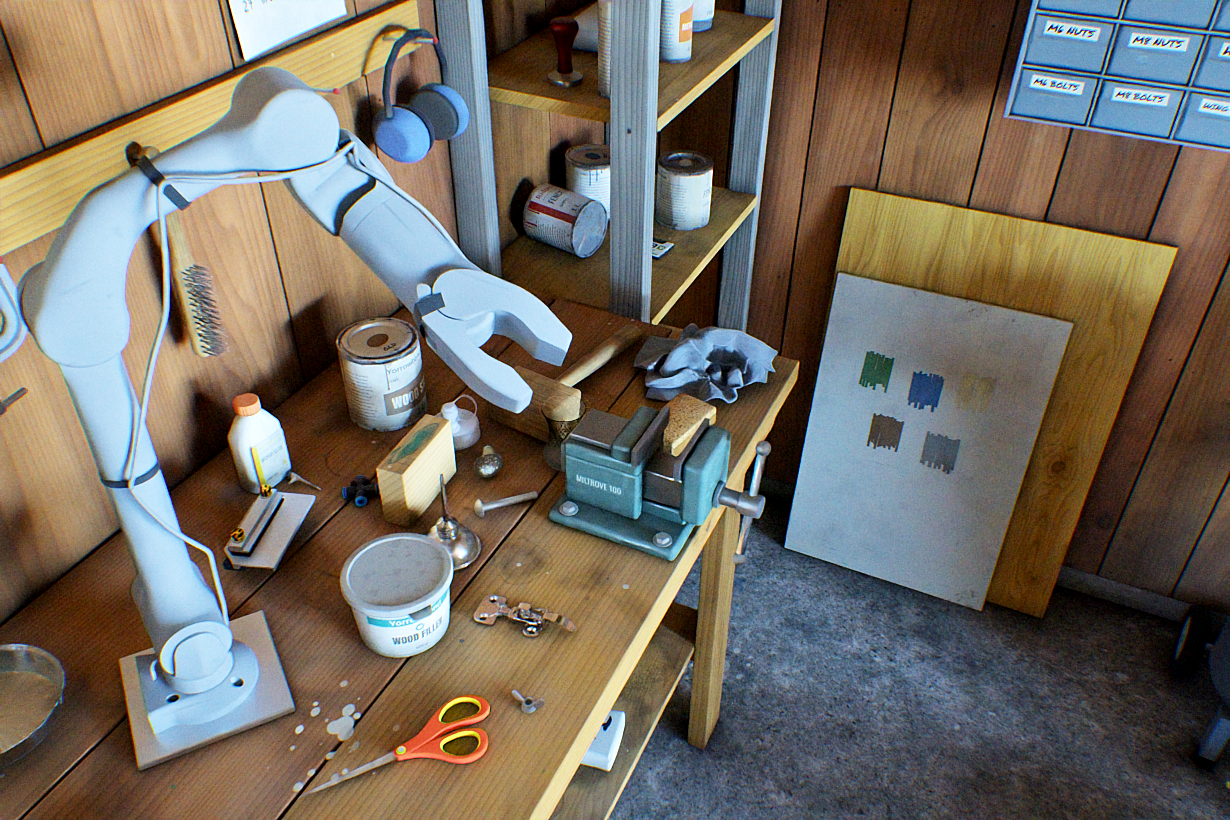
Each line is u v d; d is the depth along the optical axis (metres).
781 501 2.742
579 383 1.558
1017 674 2.303
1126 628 2.415
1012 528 2.357
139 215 0.795
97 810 0.994
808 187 2.211
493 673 1.123
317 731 1.064
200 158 0.802
